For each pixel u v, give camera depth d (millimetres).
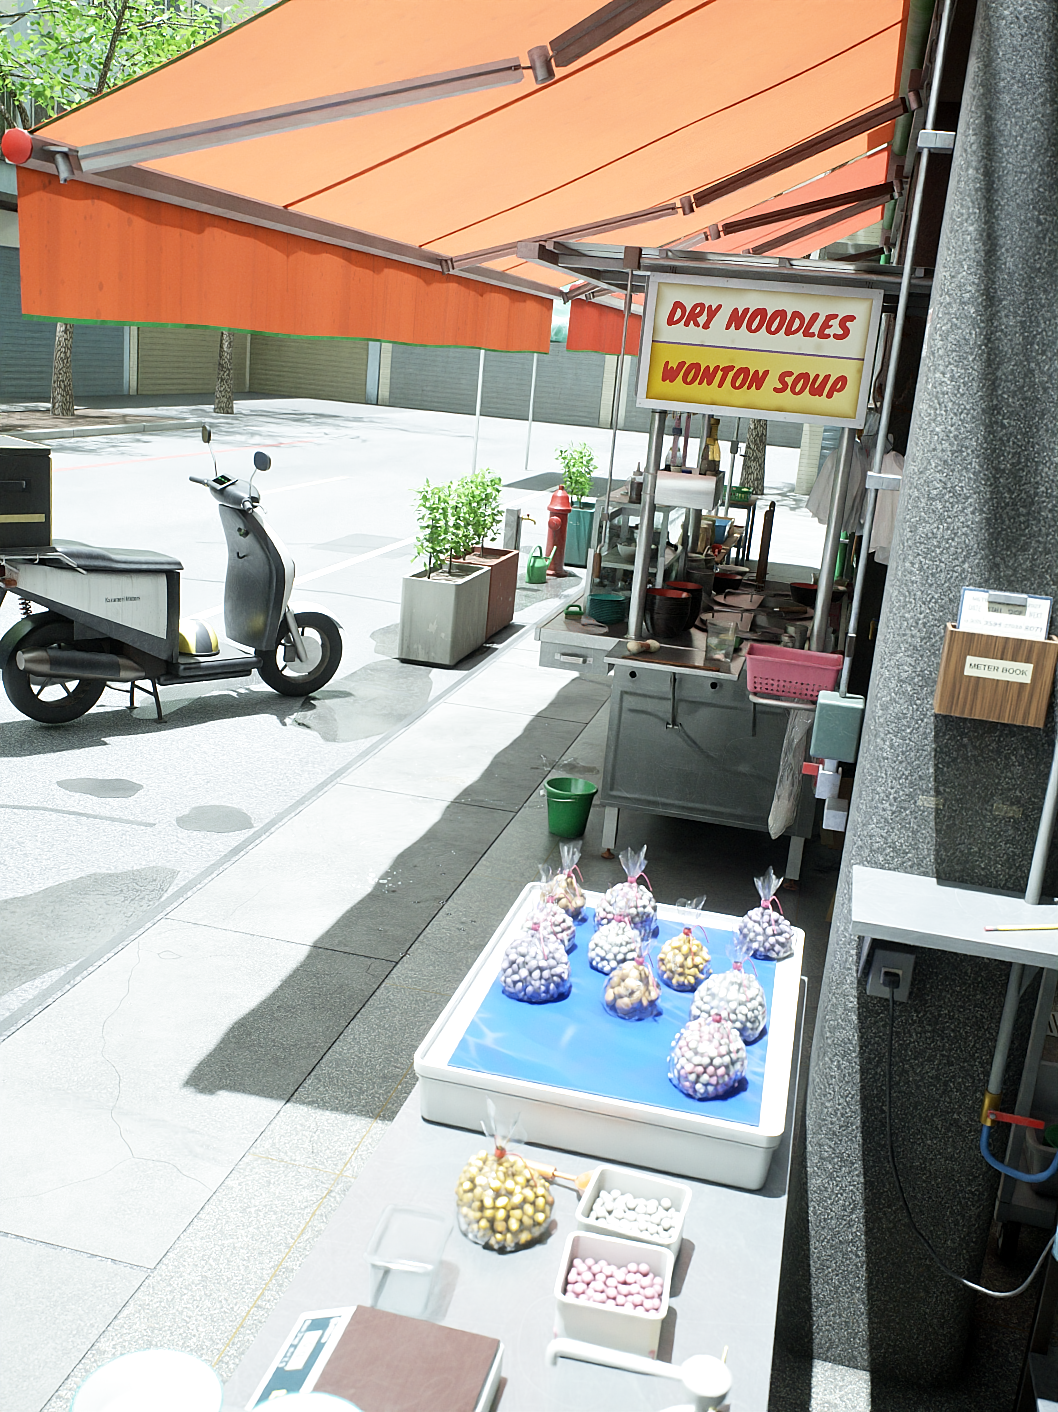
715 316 4502
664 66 3894
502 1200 1802
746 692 4783
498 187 4551
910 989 2379
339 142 3459
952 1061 2392
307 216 3978
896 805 2310
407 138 3624
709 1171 1998
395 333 5021
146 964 3925
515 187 4635
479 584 8047
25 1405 2319
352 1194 1902
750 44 4028
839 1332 2569
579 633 4855
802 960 4348
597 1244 1724
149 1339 2493
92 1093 3256
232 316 3721
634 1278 1685
